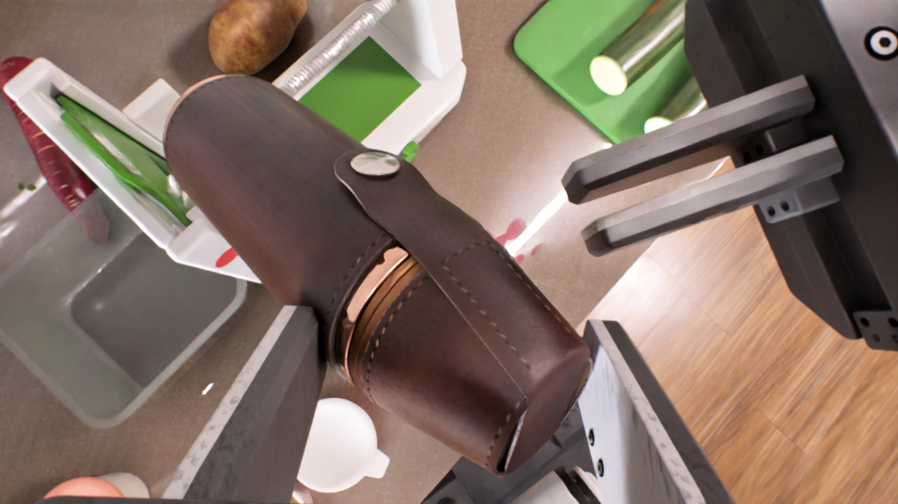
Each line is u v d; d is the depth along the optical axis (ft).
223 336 1.425
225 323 1.430
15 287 1.407
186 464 0.228
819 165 0.387
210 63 1.535
